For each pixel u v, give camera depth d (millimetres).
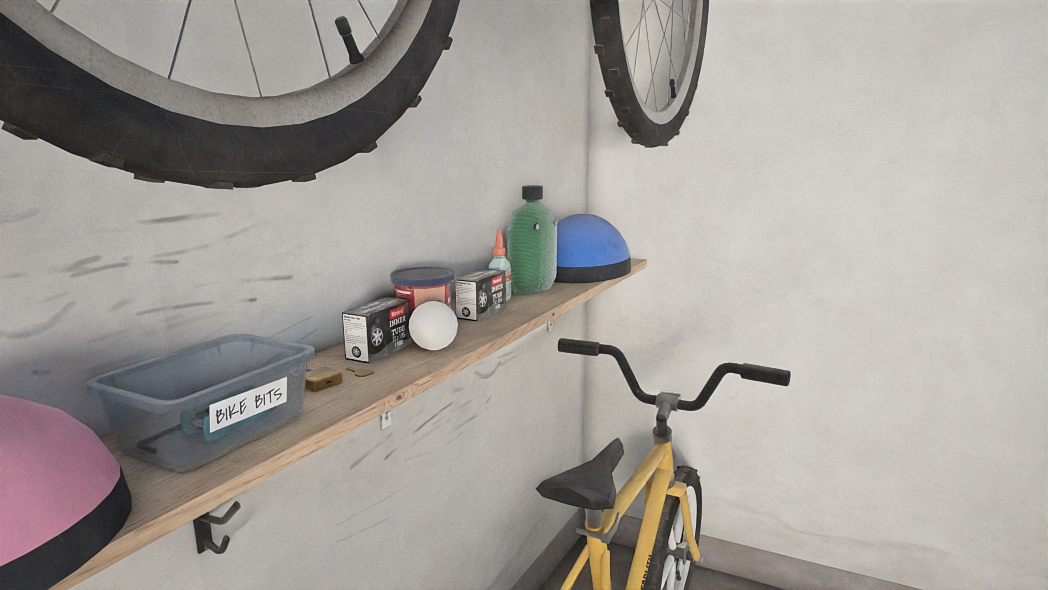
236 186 488
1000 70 1363
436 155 1213
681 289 1769
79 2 665
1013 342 1458
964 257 1465
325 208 990
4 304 638
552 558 1896
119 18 701
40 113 359
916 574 1658
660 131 1268
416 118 1151
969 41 1376
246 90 848
